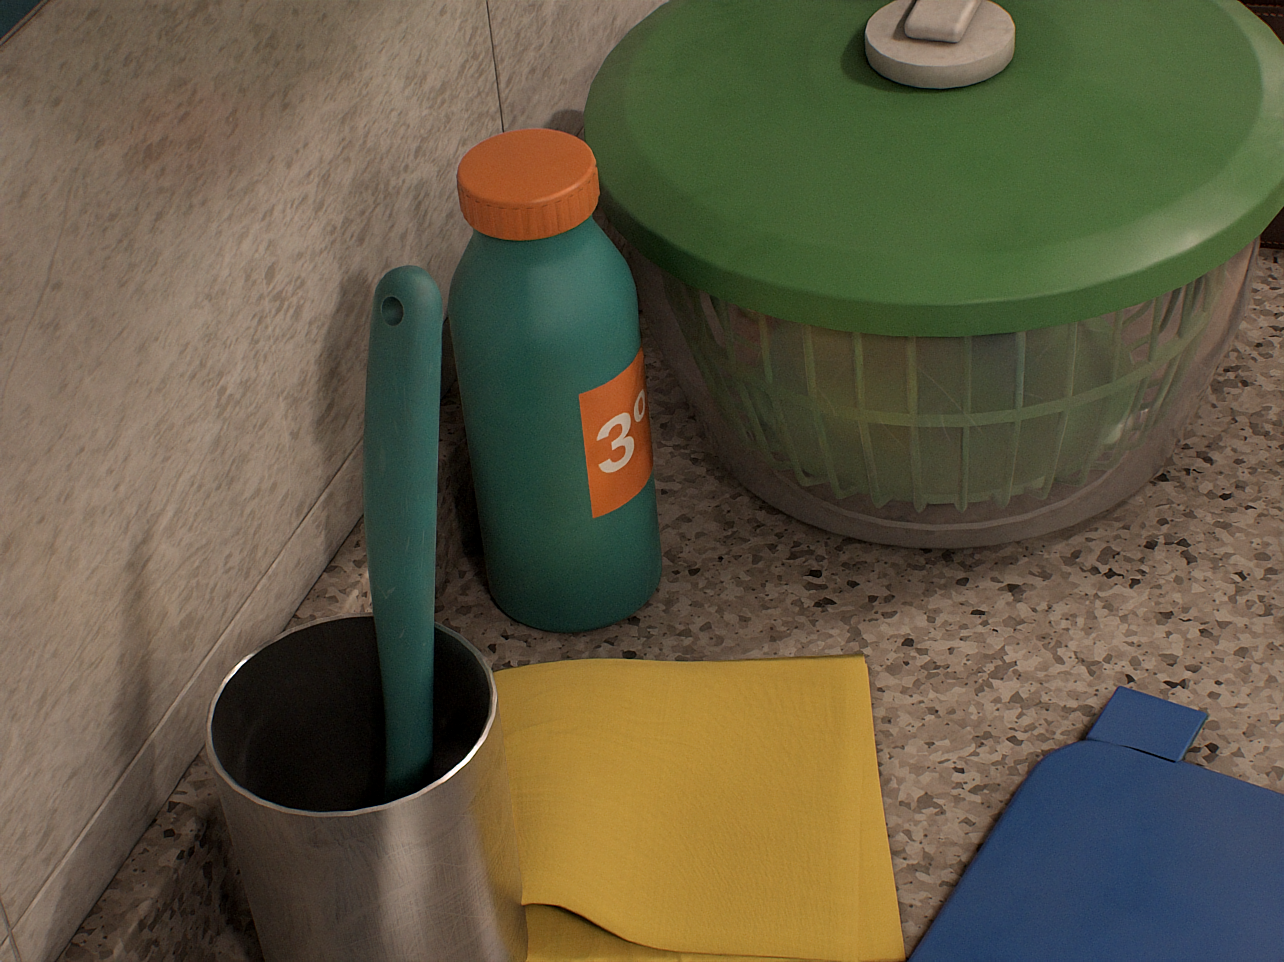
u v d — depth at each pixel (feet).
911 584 3.332
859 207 3.067
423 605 2.688
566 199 2.955
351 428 3.197
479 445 3.167
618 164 3.225
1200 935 2.806
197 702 2.938
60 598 2.626
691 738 3.091
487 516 3.243
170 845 2.847
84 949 2.739
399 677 2.732
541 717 3.102
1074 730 3.109
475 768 2.605
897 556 3.376
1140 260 2.996
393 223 3.213
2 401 2.469
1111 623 3.248
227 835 2.930
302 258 3.000
